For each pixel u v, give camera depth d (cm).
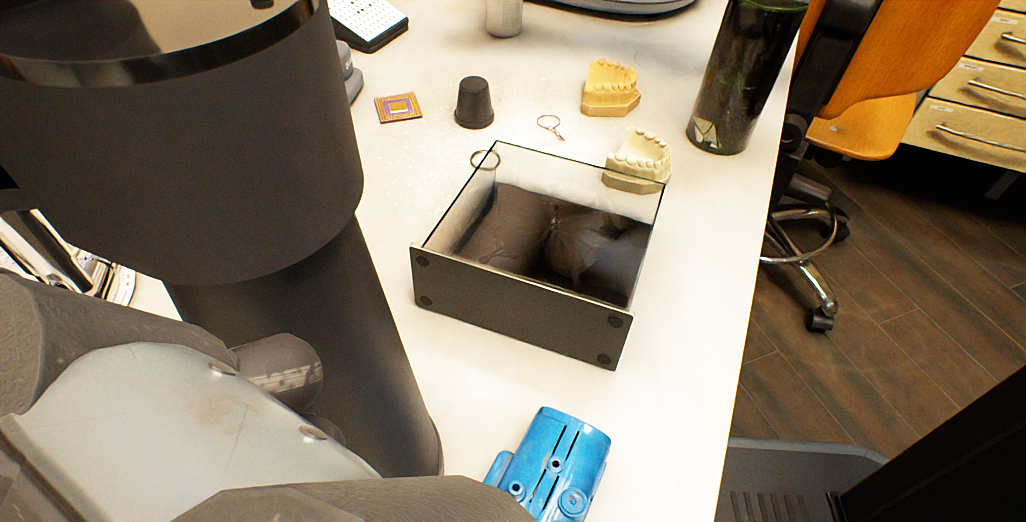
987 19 83.7
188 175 12.0
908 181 184.0
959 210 175.7
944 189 182.0
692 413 37.7
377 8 68.1
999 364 139.3
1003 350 142.1
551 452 32.7
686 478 34.9
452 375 39.0
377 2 68.6
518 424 36.8
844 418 128.4
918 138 146.8
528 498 31.0
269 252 14.5
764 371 135.7
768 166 55.0
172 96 10.7
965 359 139.9
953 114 139.7
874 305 150.0
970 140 142.3
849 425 127.3
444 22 71.6
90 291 18.9
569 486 31.5
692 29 72.7
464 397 37.9
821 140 114.3
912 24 87.6
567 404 37.8
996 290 154.9
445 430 36.4
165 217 12.8
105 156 11.4
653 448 36.1
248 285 15.8
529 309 38.1
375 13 67.5
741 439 97.9
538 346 40.7
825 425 127.1
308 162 13.7
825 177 183.9
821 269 157.7
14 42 10.2
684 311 43.2
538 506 30.6
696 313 43.1
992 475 62.1
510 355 40.2
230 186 12.6
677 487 34.5
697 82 64.5
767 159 55.7
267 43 11.3
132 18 10.9
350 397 21.3
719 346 41.3
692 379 39.4
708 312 43.2
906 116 120.6
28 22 10.7
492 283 37.6
